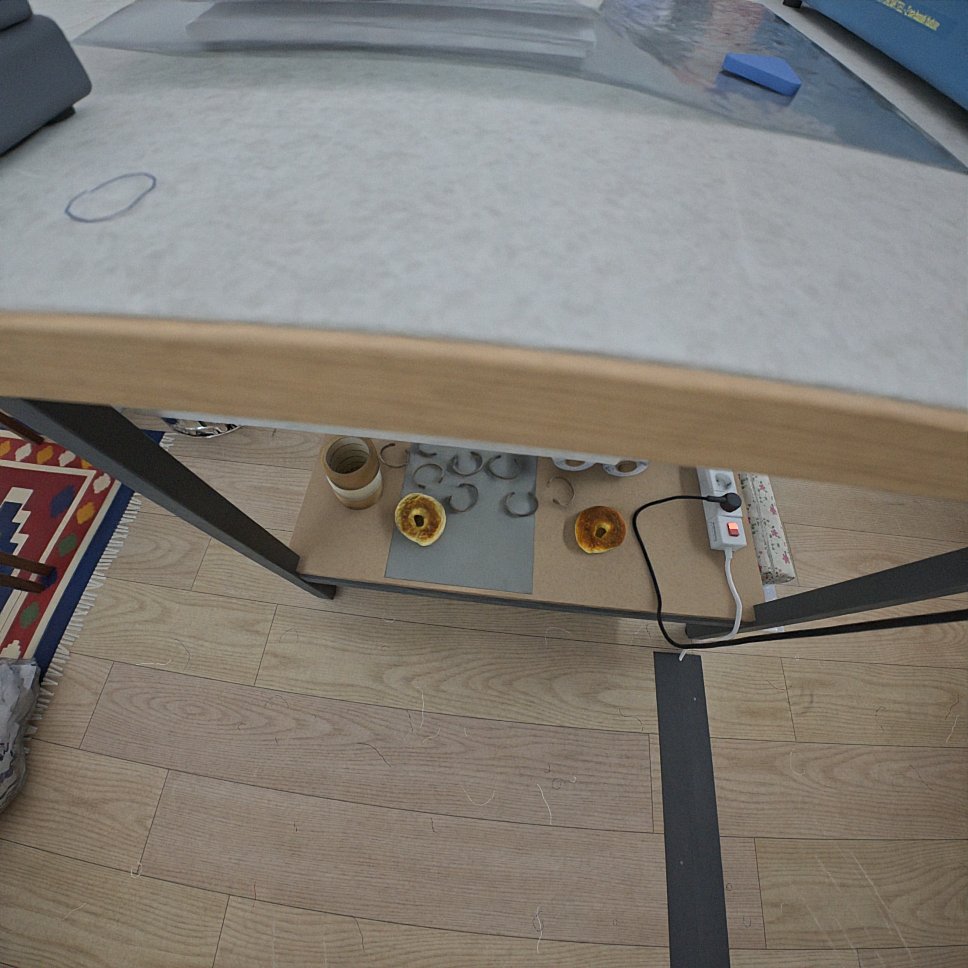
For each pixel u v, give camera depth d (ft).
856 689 2.833
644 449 0.342
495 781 2.522
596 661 2.895
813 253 0.351
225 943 2.056
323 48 0.585
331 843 2.322
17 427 3.301
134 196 0.355
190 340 0.275
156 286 0.291
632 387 0.274
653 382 0.268
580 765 2.579
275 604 2.991
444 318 0.281
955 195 0.449
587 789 2.514
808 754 2.625
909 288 0.336
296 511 3.354
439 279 0.301
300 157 0.394
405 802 2.446
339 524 2.421
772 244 0.353
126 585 2.994
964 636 3.037
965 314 0.323
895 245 0.371
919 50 0.629
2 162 0.395
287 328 0.276
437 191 0.366
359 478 2.108
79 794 2.342
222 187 0.363
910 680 2.867
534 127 0.449
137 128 0.432
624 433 0.324
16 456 3.471
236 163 0.387
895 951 2.098
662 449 0.339
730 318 0.297
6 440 3.550
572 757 2.600
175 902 2.128
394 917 2.165
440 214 0.346
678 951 2.110
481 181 0.378
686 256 0.333
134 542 3.160
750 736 2.678
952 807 2.463
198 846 2.268
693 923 2.162
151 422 3.723
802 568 3.283
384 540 2.386
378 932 2.127
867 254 0.358
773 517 3.058
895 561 3.341
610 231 0.345
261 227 0.330
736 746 2.647
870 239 0.373
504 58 0.580
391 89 0.496
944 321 0.316
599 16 0.522
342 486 2.153
